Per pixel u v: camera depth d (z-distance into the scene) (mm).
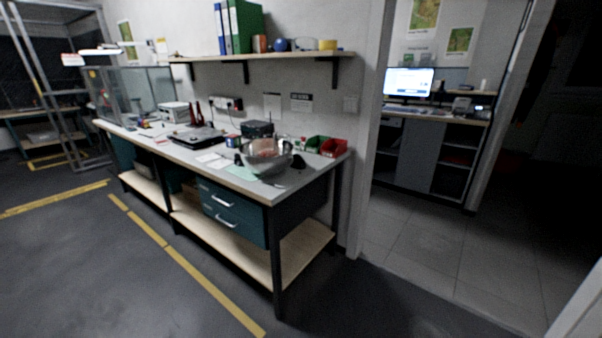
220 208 1363
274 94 1746
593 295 1015
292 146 1193
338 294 1542
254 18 1504
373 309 1445
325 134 1589
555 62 2900
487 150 2023
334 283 1619
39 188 2958
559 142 3042
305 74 1528
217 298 1529
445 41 3490
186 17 2090
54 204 2608
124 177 2659
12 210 2512
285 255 1543
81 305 1500
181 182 2320
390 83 2685
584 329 1059
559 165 3180
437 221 2223
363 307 1458
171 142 1720
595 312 1015
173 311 1454
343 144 1423
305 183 1161
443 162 2306
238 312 1441
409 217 2288
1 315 1449
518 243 1941
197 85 2344
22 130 4292
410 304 1470
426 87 2479
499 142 1954
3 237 2115
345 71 1355
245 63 1799
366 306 1463
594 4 2630
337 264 1770
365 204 1653
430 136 2273
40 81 4304
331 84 1437
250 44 1528
